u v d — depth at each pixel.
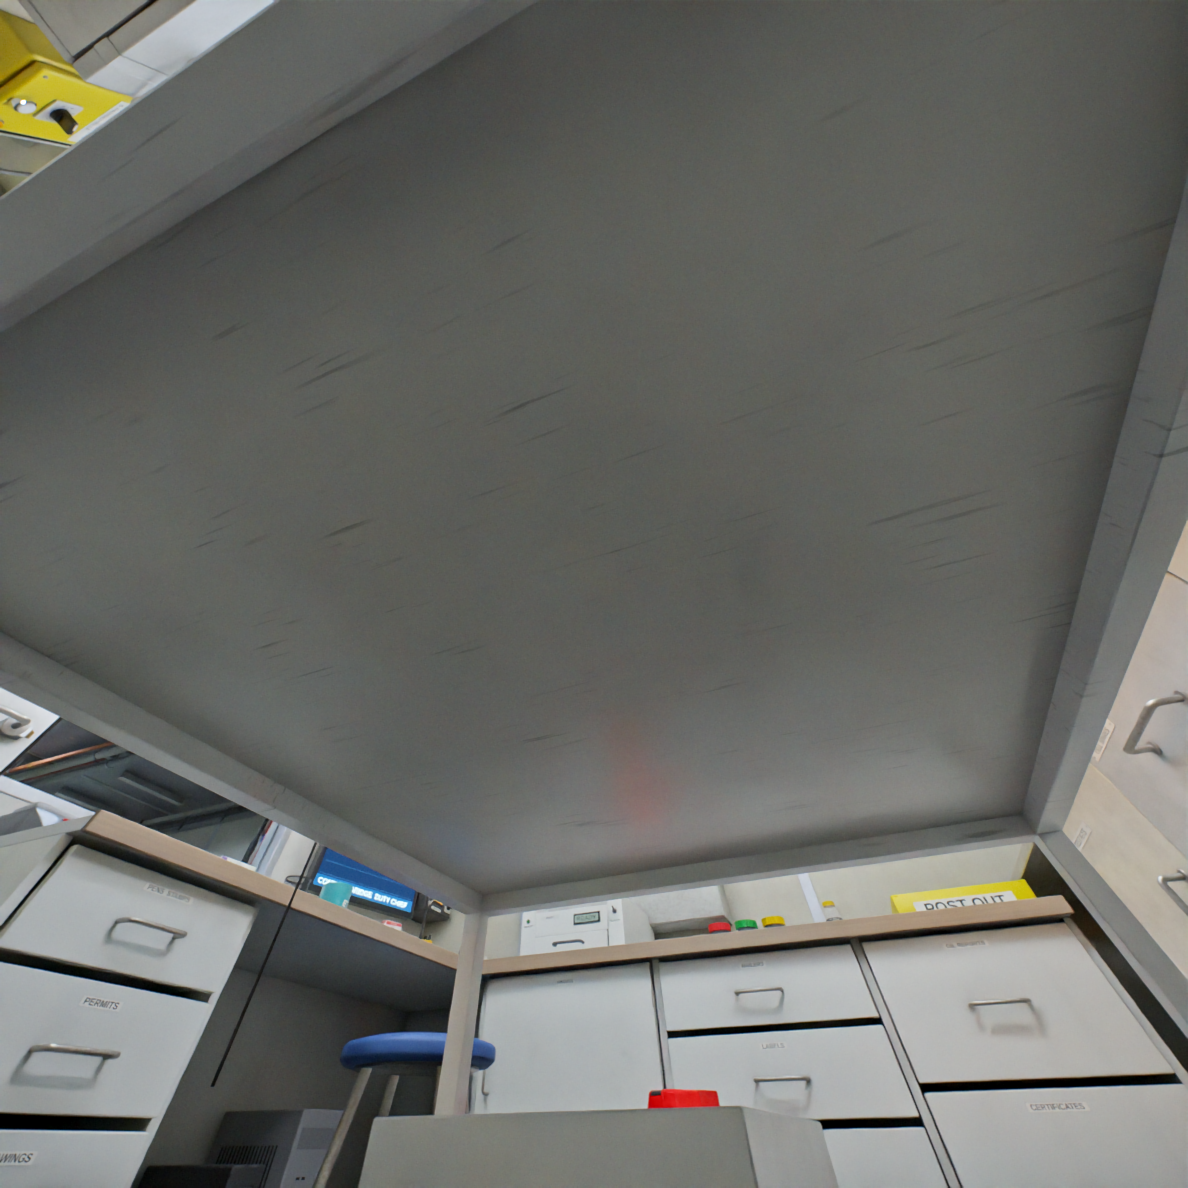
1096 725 0.605
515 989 1.575
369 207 0.295
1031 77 0.262
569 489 0.423
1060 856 0.785
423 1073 1.153
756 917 1.902
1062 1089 1.055
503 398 0.371
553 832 0.881
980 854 1.804
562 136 0.275
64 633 0.535
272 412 0.377
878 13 0.246
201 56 0.230
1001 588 0.502
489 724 0.655
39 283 0.290
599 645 0.554
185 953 0.972
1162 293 0.324
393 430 0.387
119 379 0.360
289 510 0.434
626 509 0.436
